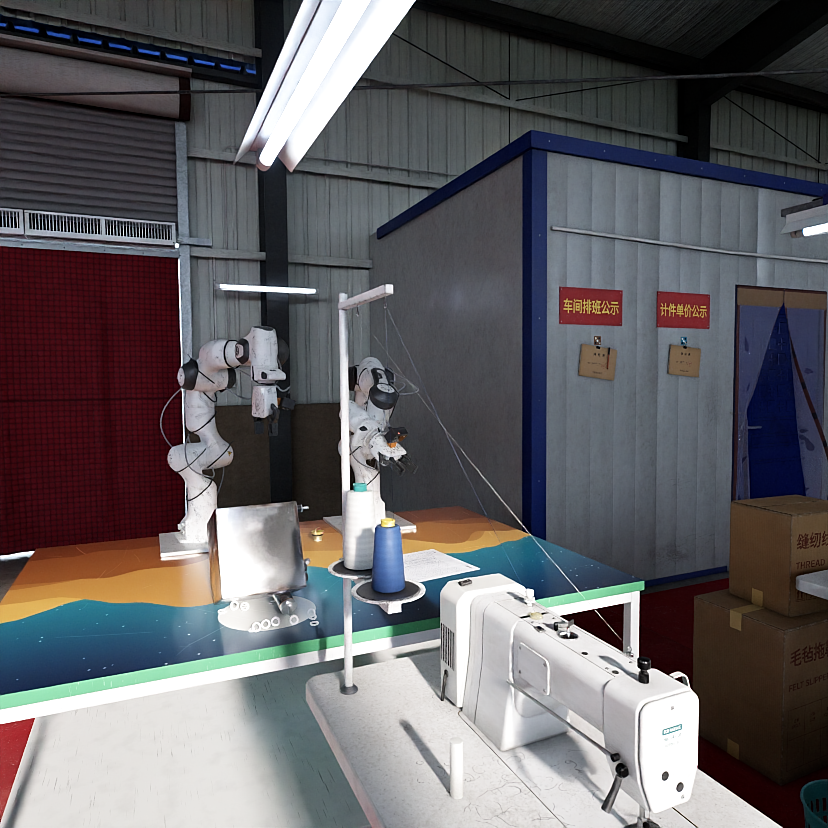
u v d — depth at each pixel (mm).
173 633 1588
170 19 5495
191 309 5680
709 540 4459
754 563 2376
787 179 4569
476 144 6791
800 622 2203
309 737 2088
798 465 4841
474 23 6712
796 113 8851
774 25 6803
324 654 1567
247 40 5768
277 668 1521
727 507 4518
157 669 1401
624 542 4134
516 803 988
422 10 6461
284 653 1516
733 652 2322
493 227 4125
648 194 4077
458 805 984
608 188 3941
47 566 2174
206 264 5714
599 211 3921
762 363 4614
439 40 6555
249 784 1848
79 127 5174
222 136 5718
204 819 1702
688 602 3931
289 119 1074
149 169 5406
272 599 1828
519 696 1108
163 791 1820
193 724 2173
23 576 2065
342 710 1269
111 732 2128
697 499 4391
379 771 1071
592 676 930
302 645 1533
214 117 5682
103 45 5242
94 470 5308
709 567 4472
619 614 3743
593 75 7384
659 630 3502
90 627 1632
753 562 2380
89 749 2031
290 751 2010
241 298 5856
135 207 5373
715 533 4482
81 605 1793
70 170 5163
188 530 2424
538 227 3736
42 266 5094
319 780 1864
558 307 3828
